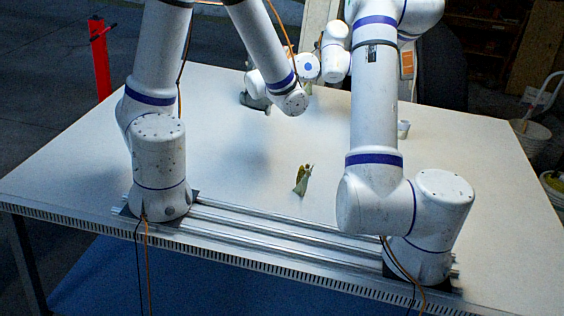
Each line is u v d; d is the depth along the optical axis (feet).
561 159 11.432
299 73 4.936
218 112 6.555
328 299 6.534
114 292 6.237
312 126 6.508
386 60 3.982
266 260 4.206
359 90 3.989
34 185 4.740
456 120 7.200
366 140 3.837
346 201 3.694
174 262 6.807
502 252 4.654
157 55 4.121
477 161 6.172
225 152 5.673
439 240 3.801
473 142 6.628
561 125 14.354
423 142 6.463
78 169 5.051
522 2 15.648
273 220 4.678
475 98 15.490
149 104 4.299
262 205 4.866
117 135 5.733
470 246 4.677
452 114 7.376
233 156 5.616
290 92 4.527
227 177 5.228
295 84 4.526
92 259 6.689
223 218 4.521
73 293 6.156
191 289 6.417
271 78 4.378
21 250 5.107
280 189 5.144
